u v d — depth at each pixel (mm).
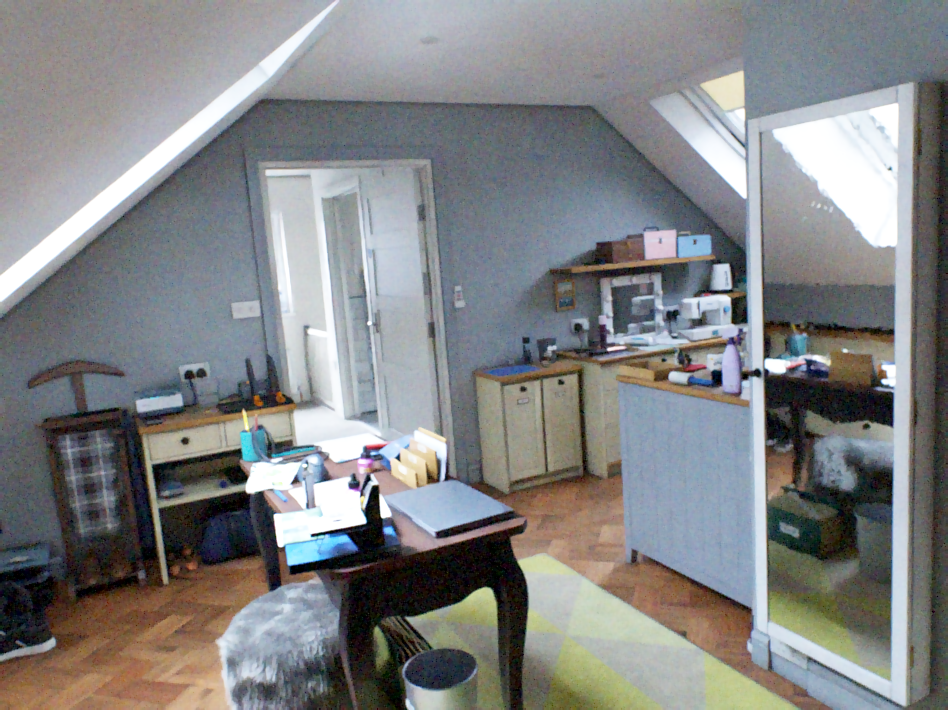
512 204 4713
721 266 5292
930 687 2025
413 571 1729
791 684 2446
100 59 571
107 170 1315
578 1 2725
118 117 885
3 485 3591
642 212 5190
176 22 660
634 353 4660
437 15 2764
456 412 4662
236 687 2192
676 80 4218
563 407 4623
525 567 3462
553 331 4950
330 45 3050
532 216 4788
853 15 1963
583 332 5062
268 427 3736
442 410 4679
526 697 2472
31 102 530
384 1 2566
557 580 3306
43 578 3466
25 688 2768
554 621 2952
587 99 4666
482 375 4574
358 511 1727
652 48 3501
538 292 4866
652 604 3042
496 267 4705
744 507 2758
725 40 3454
